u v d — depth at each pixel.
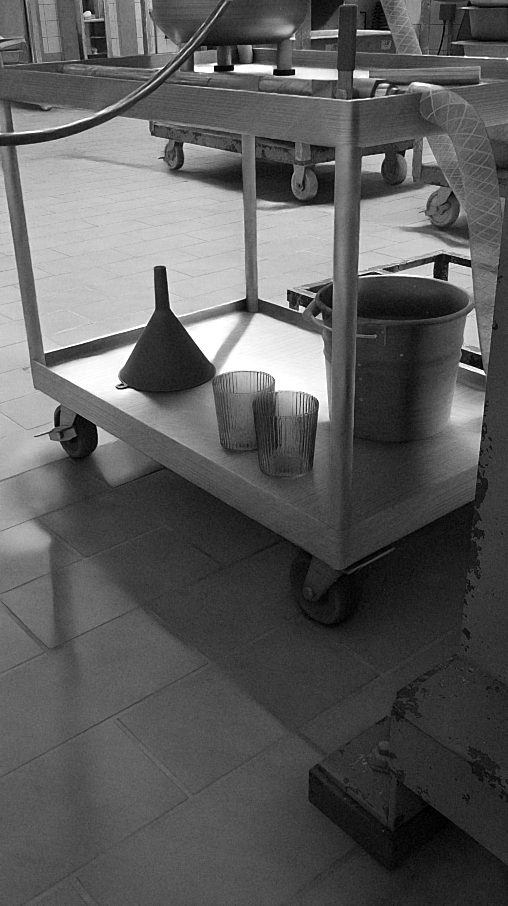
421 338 1.184
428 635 1.136
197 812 0.900
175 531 1.374
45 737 0.996
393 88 0.904
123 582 1.255
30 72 1.226
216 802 0.910
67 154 4.654
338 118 0.824
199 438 1.293
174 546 1.333
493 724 0.708
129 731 1.003
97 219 3.288
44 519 1.412
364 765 0.877
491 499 0.629
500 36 2.730
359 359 1.214
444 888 0.818
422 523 1.114
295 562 1.155
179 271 2.650
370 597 1.210
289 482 1.171
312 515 1.096
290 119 0.872
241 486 1.140
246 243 1.735
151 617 1.183
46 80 1.200
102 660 1.109
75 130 0.898
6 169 1.378
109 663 1.104
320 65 1.476
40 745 0.986
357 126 0.823
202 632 1.153
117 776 0.944
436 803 0.728
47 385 1.501
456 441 1.265
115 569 1.284
